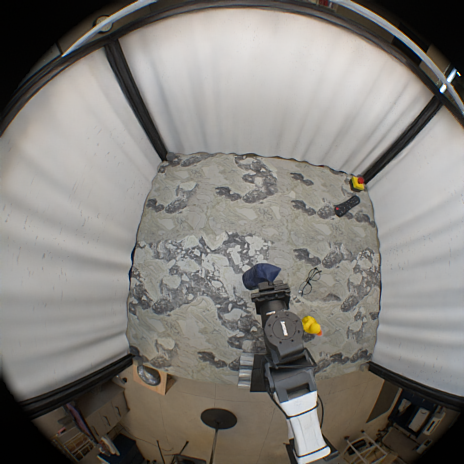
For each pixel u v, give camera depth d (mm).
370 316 593
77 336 268
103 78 175
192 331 580
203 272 639
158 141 628
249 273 501
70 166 235
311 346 569
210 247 664
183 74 331
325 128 541
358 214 720
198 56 259
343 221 706
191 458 327
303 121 529
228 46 231
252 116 549
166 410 950
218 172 754
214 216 696
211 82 383
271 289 312
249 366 540
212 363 548
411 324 363
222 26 147
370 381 1023
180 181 740
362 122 433
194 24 124
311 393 170
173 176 748
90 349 313
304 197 729
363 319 591
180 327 582
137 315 583
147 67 257
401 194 497
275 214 704
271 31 164
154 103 438
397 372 328
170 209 703
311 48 199
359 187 706
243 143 705
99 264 430
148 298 605
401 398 767
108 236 473
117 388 902
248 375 503
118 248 551
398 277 516
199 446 794
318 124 525
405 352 337
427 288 324
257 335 583
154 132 569
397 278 521
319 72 283
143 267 636
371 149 545
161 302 604
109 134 349
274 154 773
